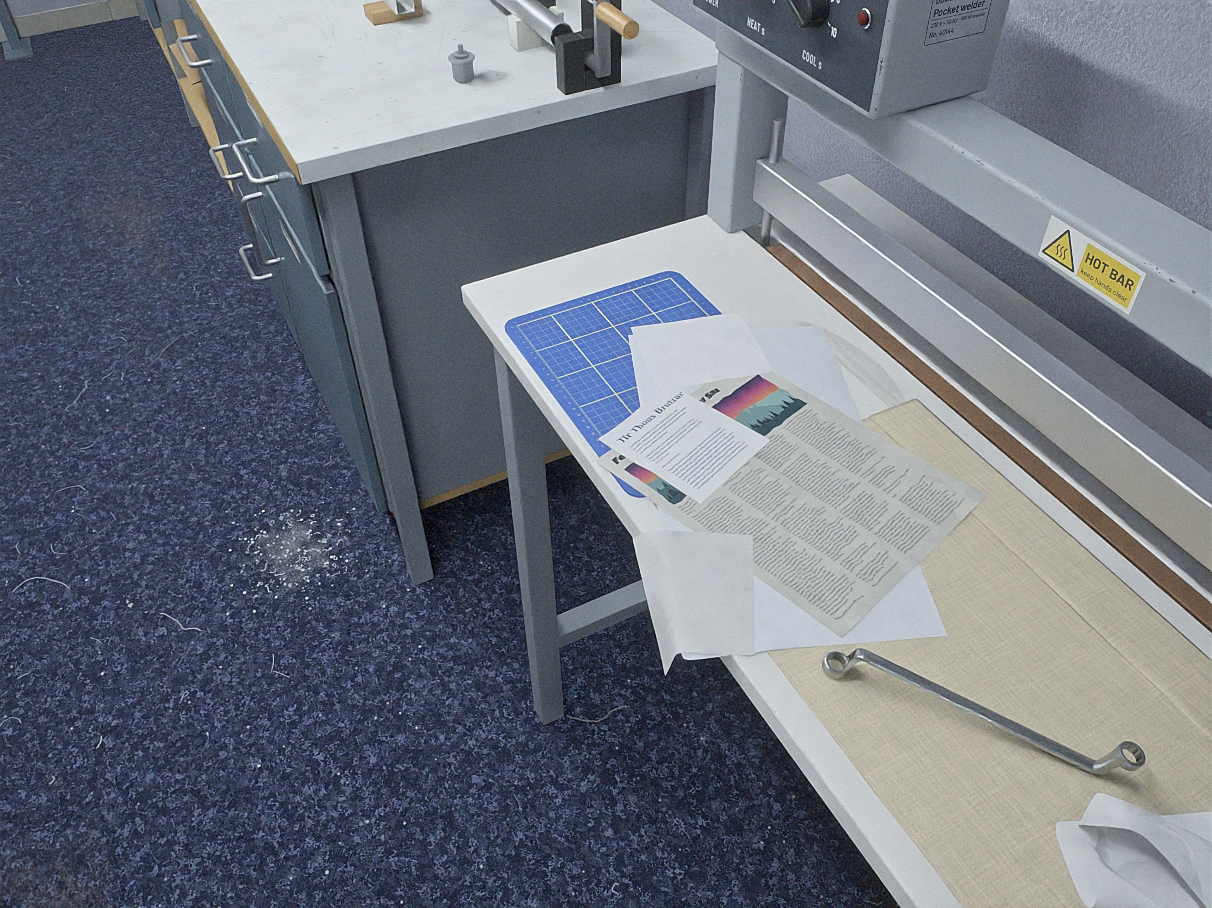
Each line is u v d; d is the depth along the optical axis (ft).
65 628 6.039
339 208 4.430
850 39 2.740
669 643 2.600
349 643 5.954
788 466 2.994
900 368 3.343
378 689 5.722
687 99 5.121
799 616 2.600
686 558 2.741
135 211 9.607
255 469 7.026
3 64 12.239
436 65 4.841
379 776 5.330
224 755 5.422
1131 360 3.508
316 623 6.061
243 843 5.062
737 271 3.765
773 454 3.029
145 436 7.282
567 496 6.818
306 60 4.903
